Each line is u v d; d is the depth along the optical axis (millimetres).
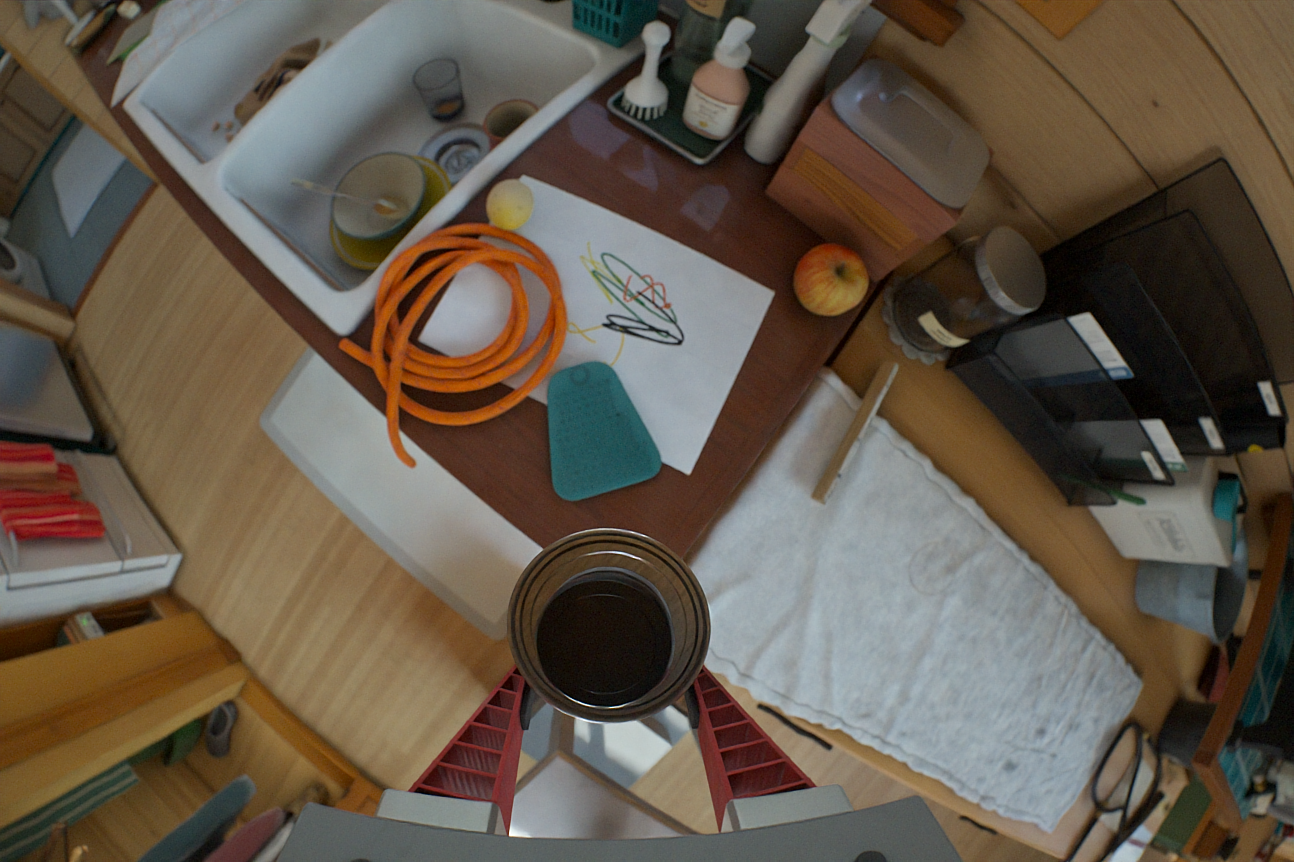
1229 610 472
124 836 599
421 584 1323
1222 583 509
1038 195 456
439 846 72
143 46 419
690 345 517
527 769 1307
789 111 449
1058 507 605
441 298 493
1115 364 395
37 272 1090
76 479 858
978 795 546
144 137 451
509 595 1340
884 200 432
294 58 600
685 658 149
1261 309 279
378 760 1251
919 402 587
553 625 127
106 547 877
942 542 571
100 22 399
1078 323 402
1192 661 641
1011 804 554
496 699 145
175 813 861
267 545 1270
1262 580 350
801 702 530
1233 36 117
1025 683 572
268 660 1235
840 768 1410
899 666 550
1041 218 481
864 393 578
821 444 560
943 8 324
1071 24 250
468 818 90
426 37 603
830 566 551
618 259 516
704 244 529
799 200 516
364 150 675
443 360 477
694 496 505
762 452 560
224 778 1111
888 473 567
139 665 816
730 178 540
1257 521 440
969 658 564
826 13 320
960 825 1441
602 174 523
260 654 1232
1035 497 600
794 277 518
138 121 441
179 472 1241
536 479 490
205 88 584
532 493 488
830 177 454
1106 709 588
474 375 482
